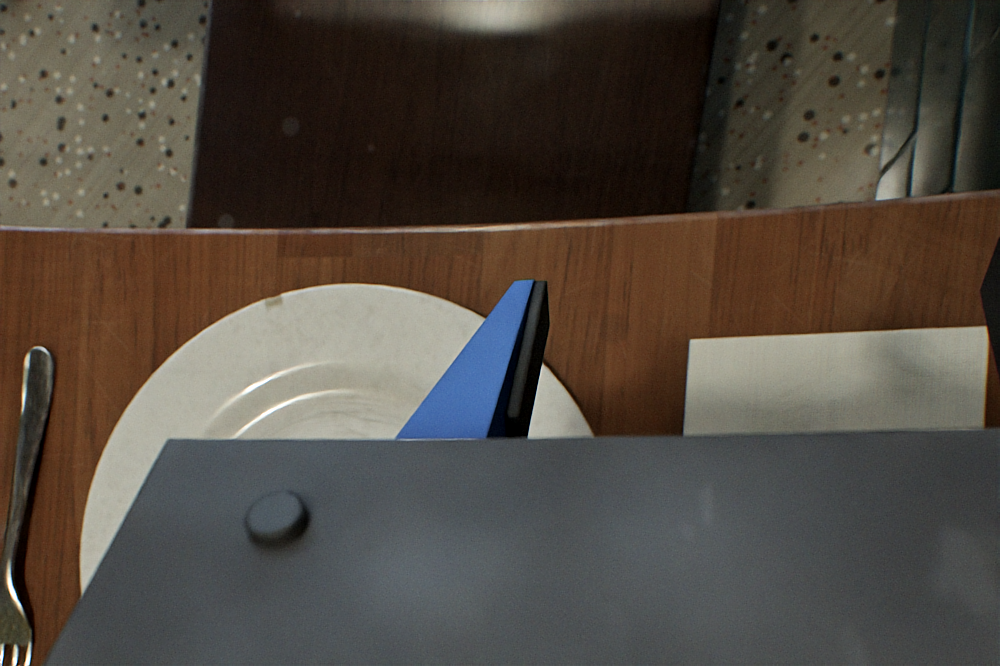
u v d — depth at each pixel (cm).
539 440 8.7
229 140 77.1
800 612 6.9
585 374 41.7
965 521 7.2
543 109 72.5
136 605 8.5
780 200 113.4
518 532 8.0
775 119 114.2
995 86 84.8
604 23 72.1
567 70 72.4
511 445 8.8
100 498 43.4
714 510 7.7
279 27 76.9
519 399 13.1
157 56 129.6
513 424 13.0
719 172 114.9
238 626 8.0
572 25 72.5
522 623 7.4
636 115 71.2
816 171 112.9
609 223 42.1
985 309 13.2
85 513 43.5
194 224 77.2
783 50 114.6
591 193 71.4
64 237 46.9
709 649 6.9
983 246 39.3
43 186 131.5
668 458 8.2
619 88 71.5
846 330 39.9
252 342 42.7
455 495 8.5
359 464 9.1
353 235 44.2
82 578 43.3
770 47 114.9
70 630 8.5
